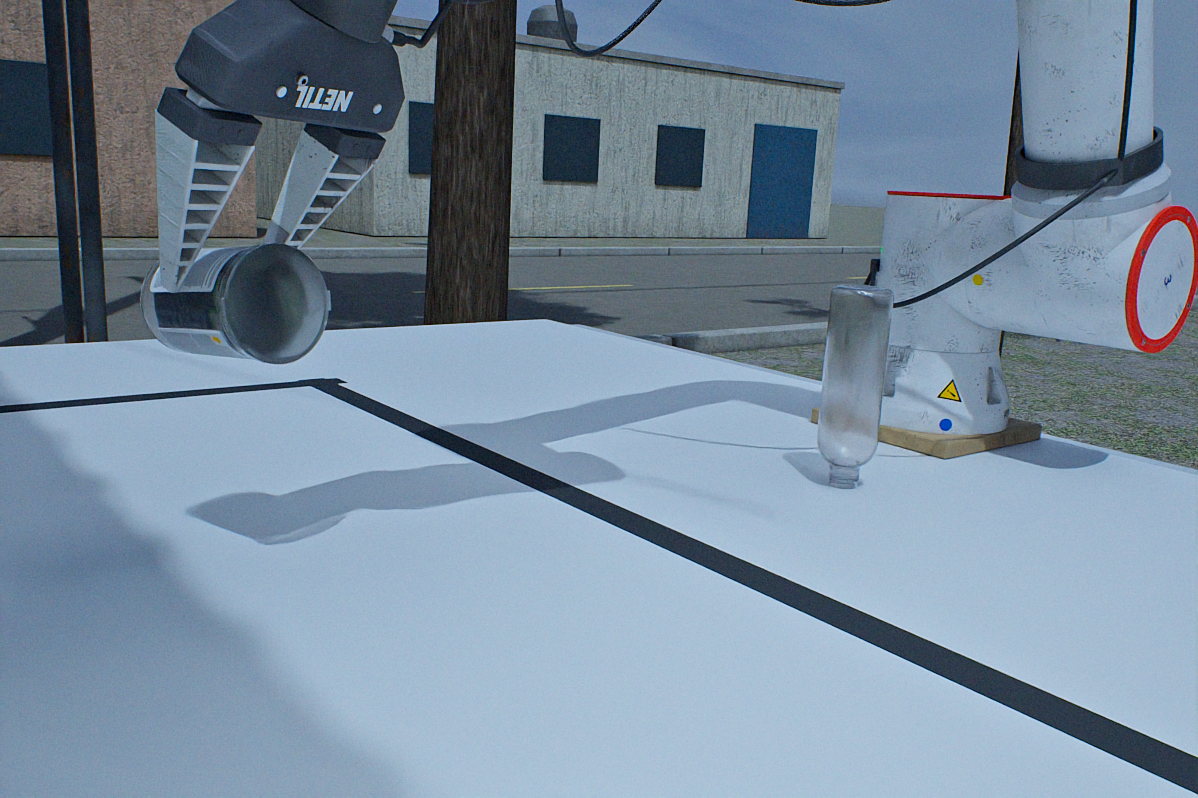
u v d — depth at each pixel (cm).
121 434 84.8
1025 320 86.2
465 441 87.7
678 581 59.2
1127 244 78.1
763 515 71.8
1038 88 77.5
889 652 51.3
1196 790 40.5
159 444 82.3
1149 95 76.4
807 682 47.8
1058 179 78.4
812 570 61.9
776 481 80.3
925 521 72.2
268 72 47.2
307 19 47.9
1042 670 50.2
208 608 52.6
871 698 46.6
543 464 81.9
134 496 69.4
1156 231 78.2
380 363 121.1
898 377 93.8
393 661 47.9
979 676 49.2
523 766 39.9
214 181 50.5
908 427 93.0
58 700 43.1
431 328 150.1
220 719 42.2
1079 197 76.3
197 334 54.3
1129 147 76.8
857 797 38.9
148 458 78.4
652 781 39.3
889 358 94.8
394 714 43.2
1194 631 55.8
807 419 102.5
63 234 453.2
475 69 424.4
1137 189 77.1
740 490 77.4
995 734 44.0
